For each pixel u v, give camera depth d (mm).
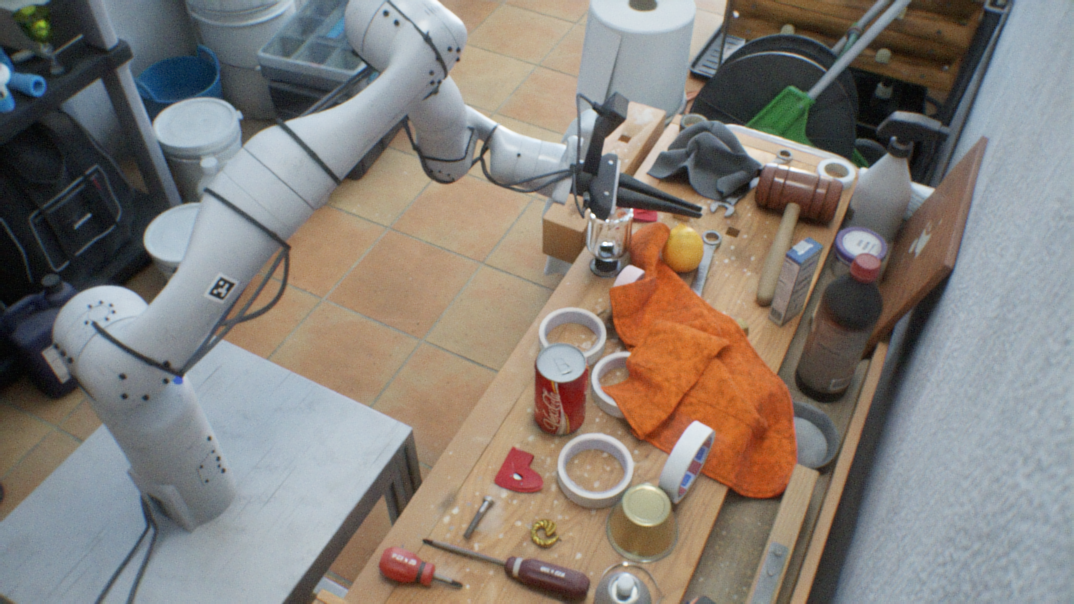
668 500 1032
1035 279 605
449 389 2272
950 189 1313
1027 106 1003
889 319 1235
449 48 885
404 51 863
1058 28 981
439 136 1108
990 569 442
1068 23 938
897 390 1268
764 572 1020
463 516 1081
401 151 2913
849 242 1387
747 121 2040
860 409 1196
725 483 1109
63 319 844
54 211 2223
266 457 1120
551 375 1082
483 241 2633
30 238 2191
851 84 2173
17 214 2151
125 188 2422
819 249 1204
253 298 882
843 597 959
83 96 2651
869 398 1208
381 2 869
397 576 1007
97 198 2309
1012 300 656
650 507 1027
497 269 2560
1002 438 512
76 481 1094
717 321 1223
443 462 1132
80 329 832
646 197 1236
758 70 1984
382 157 2889
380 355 2344
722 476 1112
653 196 1253
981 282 847
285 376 1204
